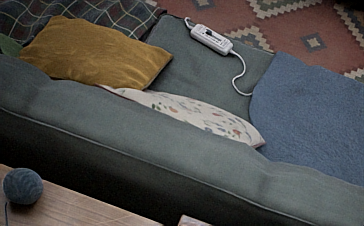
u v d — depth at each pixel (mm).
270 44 2746
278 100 2016
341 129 1996
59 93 1391
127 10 2108
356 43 2828
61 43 1790
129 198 1564
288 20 2836
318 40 2802
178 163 1350
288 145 1932
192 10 2774
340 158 1939
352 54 2790
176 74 2004
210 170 1348
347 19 2896
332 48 2790
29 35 1981
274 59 2100
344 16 2903
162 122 1404
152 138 1367
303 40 2788
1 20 1974
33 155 1519
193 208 1468
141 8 2113
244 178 1356
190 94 1973
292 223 1353
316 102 2035
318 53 2763
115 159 1376
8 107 1377
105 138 1359
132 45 1889
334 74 2119
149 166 1366
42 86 1422
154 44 2058
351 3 2953
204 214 1479
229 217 1436
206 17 2767
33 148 1476
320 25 2851
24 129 1404
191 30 2080
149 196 1498
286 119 1988
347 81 2111
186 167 1350
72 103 1380
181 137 1380
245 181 1355
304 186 1366
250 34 2757
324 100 2045
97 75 1718
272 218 1366
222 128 1601
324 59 2750
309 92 2056
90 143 1371
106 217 1362
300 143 1938
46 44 1783
